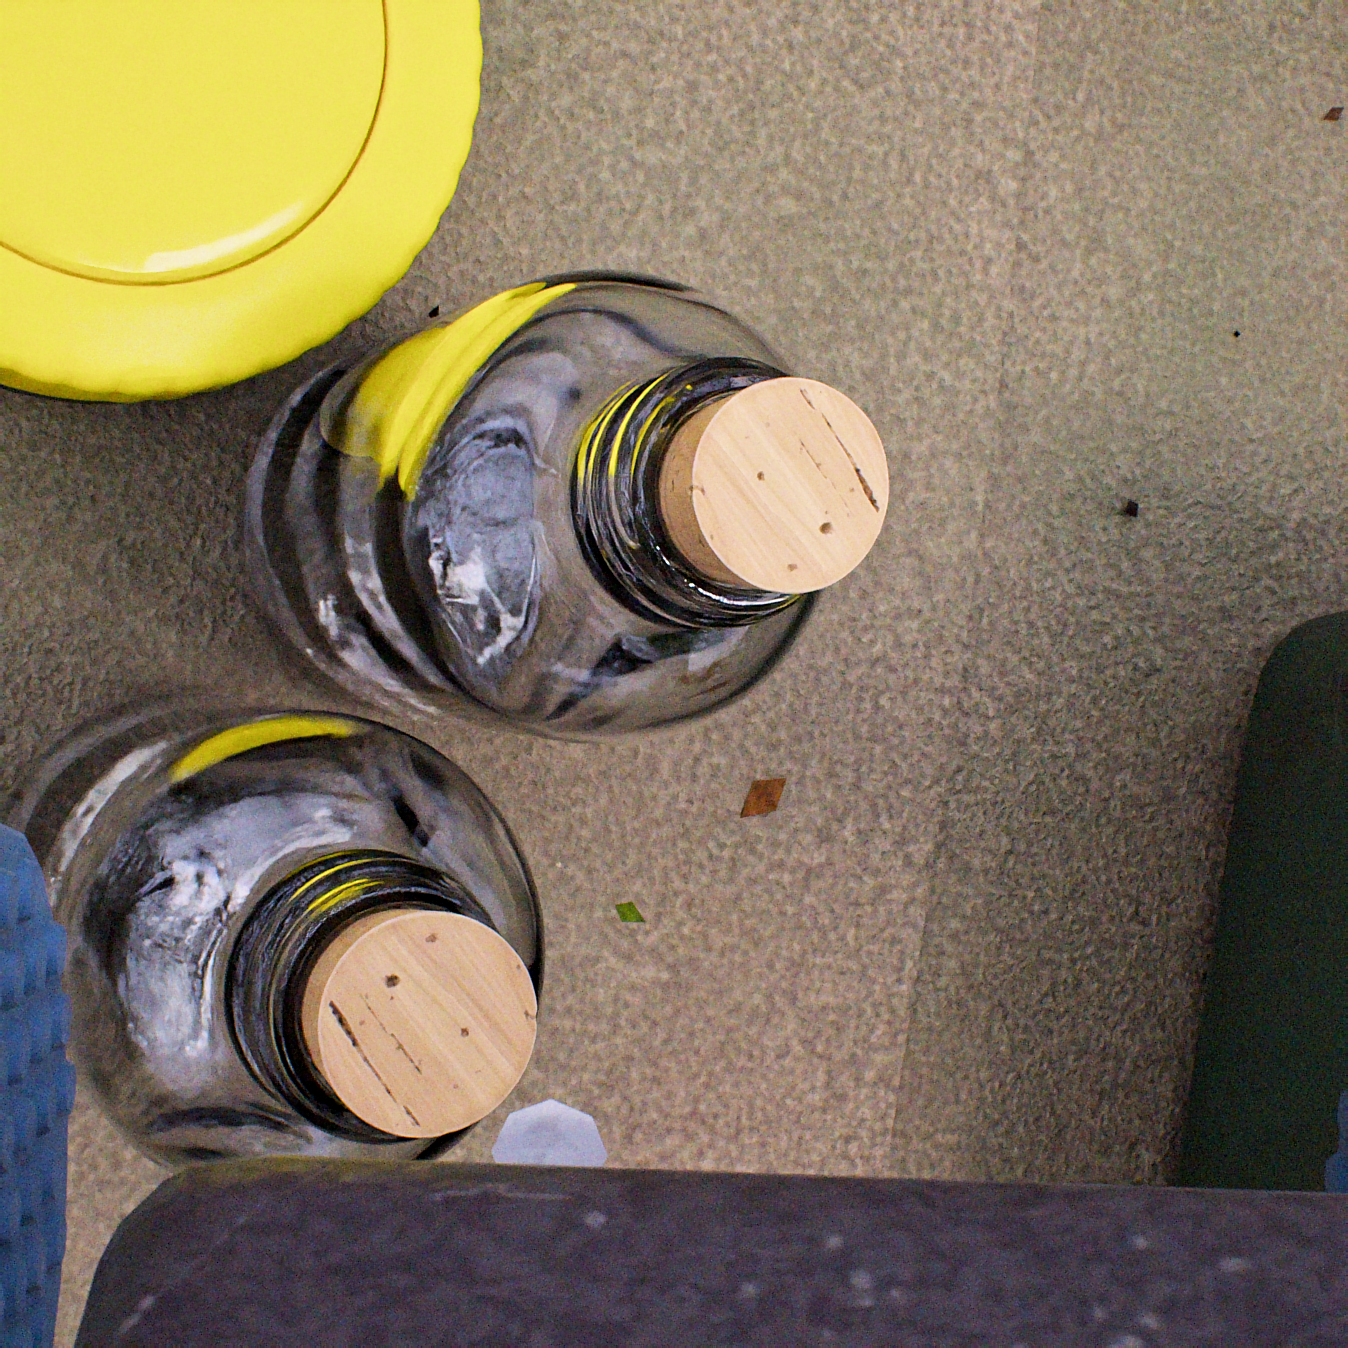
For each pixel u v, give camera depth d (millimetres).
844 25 296
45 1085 128
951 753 304
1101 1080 311
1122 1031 312
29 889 122
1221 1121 298
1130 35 312
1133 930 312
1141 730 314
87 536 267
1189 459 315
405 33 248
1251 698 319
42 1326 129
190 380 243
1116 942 312
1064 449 310
